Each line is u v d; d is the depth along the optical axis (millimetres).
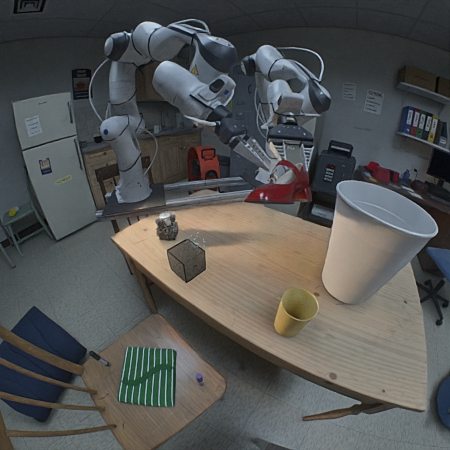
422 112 1055
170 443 475
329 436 447
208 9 1326
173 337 604
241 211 841
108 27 1383
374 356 275
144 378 453
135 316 1089
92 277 1336
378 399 193
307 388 699
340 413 354
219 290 474
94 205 1950
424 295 1044
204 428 556
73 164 1593
